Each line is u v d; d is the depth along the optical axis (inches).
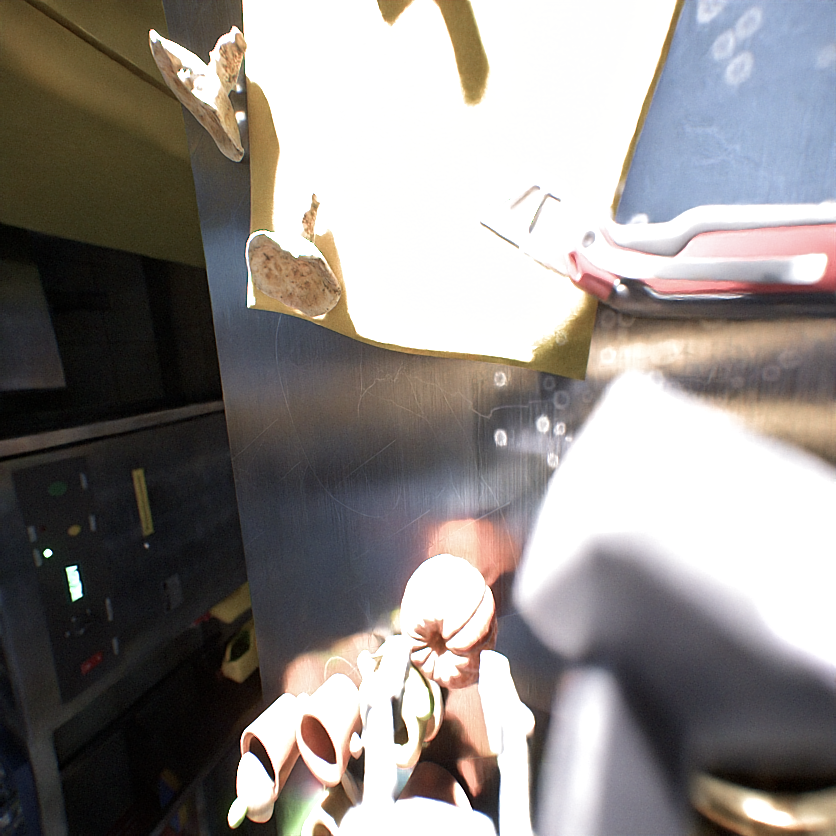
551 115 6.48
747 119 5.37
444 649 7.72
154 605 48.66
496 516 8.35
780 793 4.35
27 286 40.69
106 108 16.41
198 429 53.48
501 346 7.61
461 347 8.07
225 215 11.48
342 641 11.92
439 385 8.56
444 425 8.67
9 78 14.71
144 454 47.00
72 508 40.72
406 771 11.33
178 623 51.58
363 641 11.39
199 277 67.41
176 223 30.62
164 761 61.42
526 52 6.54
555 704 8.35
